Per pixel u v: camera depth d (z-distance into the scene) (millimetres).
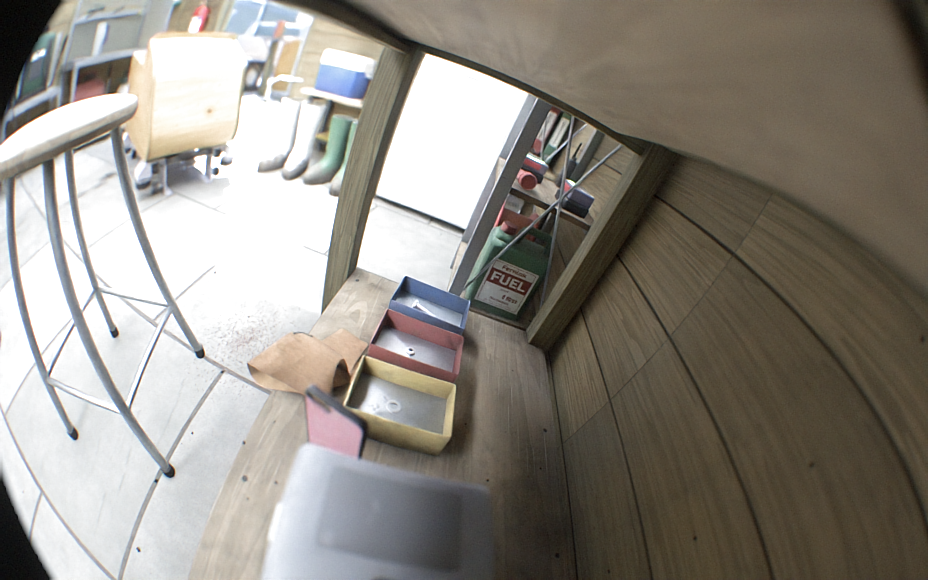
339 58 1337
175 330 523
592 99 334
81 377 240
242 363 590
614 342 607
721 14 52
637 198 603
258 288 782
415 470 435
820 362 204
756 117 102
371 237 1281
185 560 210
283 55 2734
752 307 321
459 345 629
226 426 462
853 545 76
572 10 111
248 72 2547
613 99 272
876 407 121
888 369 119
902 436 80
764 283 312
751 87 81
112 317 394
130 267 519
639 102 226
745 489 233
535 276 890
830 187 92
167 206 778
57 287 249
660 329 490
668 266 521
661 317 498
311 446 241
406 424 460
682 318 447
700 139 212
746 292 338
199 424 423
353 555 180
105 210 535
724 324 361
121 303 438
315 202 1307
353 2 212
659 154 546
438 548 215
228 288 717
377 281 757
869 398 133
